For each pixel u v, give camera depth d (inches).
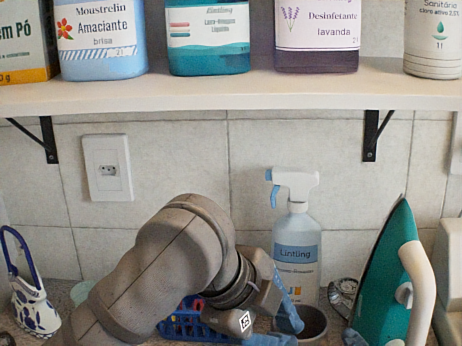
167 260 17.17
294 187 28.32
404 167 30.14
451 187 30.39
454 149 28.74
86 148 30.97
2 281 33.14
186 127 30.36
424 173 30.17
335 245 32.93
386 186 30.79
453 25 20.72
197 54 23.06
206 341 29.46
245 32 22.92
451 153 28.97
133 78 24.10
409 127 29.02
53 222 34.24
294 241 29.27
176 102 20.71
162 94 20.83
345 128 29.46
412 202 31.09
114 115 30.43
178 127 30.41
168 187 32.19
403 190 30.80
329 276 34.03
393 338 26.34
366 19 26.61
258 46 27.90
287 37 22.28
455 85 21.12
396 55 27.28
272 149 30.46
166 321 28.91
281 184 28.41
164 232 17.14
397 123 29.00
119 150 30.82
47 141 31.46
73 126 30.98
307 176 27.88
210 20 22.38
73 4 22.40
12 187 33.36
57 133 31.29
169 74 24.45
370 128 29.18
